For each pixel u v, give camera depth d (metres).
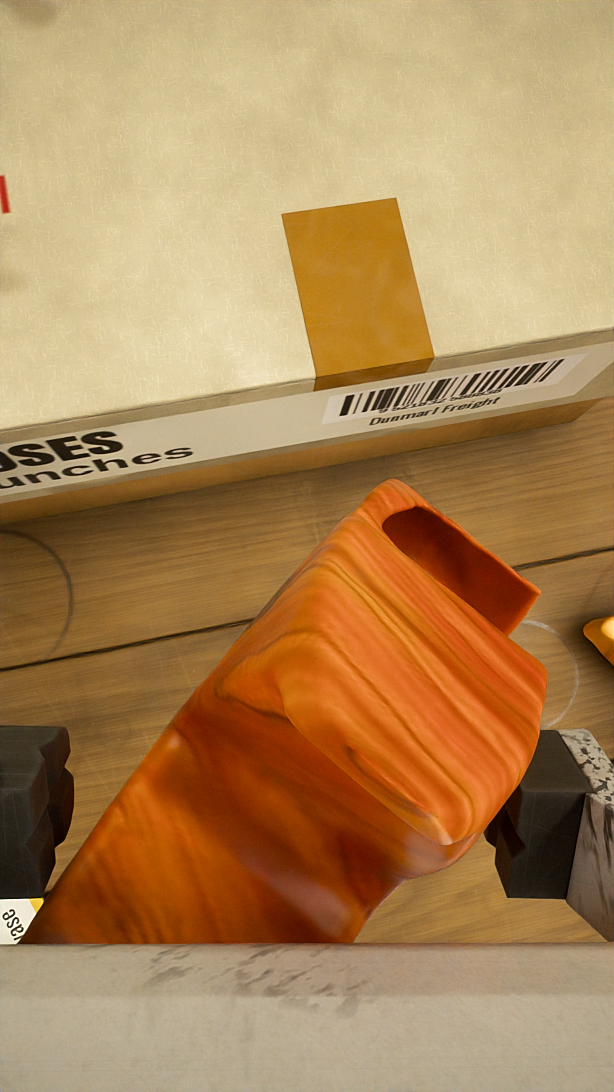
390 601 0.086
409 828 0.075
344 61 0.312
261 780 0.098
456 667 0.081
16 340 0.282
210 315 0.289
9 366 0.280
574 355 0.325
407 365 0.296
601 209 0.310
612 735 0.445
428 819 0.055
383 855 0.090
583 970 0.060
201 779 0.100
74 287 0.287
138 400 0.281
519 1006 0.057
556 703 0.445
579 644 0.452
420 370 0.305
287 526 0.451
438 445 0.463
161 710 0.427
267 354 0.288
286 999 0.057
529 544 0.460
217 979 0.059
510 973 0.060
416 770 0.058
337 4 0.317
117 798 0.100
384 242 0.300
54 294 0.286
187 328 0.288
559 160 0.312
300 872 0.099
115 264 0.290
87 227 0.291
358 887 0.099
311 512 0.453
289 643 0.071
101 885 0.098
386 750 0.057
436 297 0.298
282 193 0.300
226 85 0.306
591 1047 0.054
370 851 0.092
